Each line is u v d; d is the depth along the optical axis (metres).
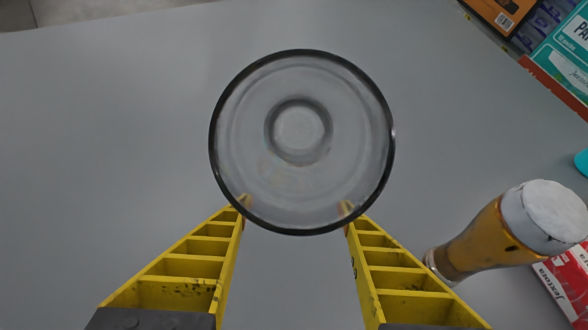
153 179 0.515
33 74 0.579
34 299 0.404
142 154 0.534
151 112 0.581
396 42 0.822
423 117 0.696
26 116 0.534
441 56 0.824
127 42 0.660
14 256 0.425
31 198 0.467
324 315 0.453
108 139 0.538
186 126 0.578
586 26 0.892
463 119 0.715
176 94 0.612
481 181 0.631
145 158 0.532
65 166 0.501
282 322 0.439
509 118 0.744
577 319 0.493
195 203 0.506
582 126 0.775
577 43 0.921
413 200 0.580
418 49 0.823
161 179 0.517
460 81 0.784
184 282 0.126
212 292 0.128
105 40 0.652
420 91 0.739
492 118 0.734
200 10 0.753
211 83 0.642
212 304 0.116
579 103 0.907
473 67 0.823
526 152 0.695
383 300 0.129
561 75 0.974
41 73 0.583
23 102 0.546
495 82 0.806
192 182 0.524
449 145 0.666
